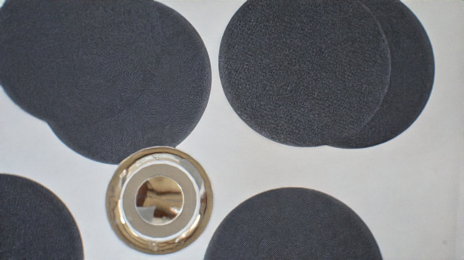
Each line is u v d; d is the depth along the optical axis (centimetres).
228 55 71.7
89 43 71.9
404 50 72.3
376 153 69.9
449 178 69.5
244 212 68.4
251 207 68.5
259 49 71.9
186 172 69.2
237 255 67.5
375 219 68.5
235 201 68.7
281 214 68.4
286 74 71.4
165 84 71.1
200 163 69.4
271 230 68.0
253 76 71.3
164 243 67.6
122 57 71.6
